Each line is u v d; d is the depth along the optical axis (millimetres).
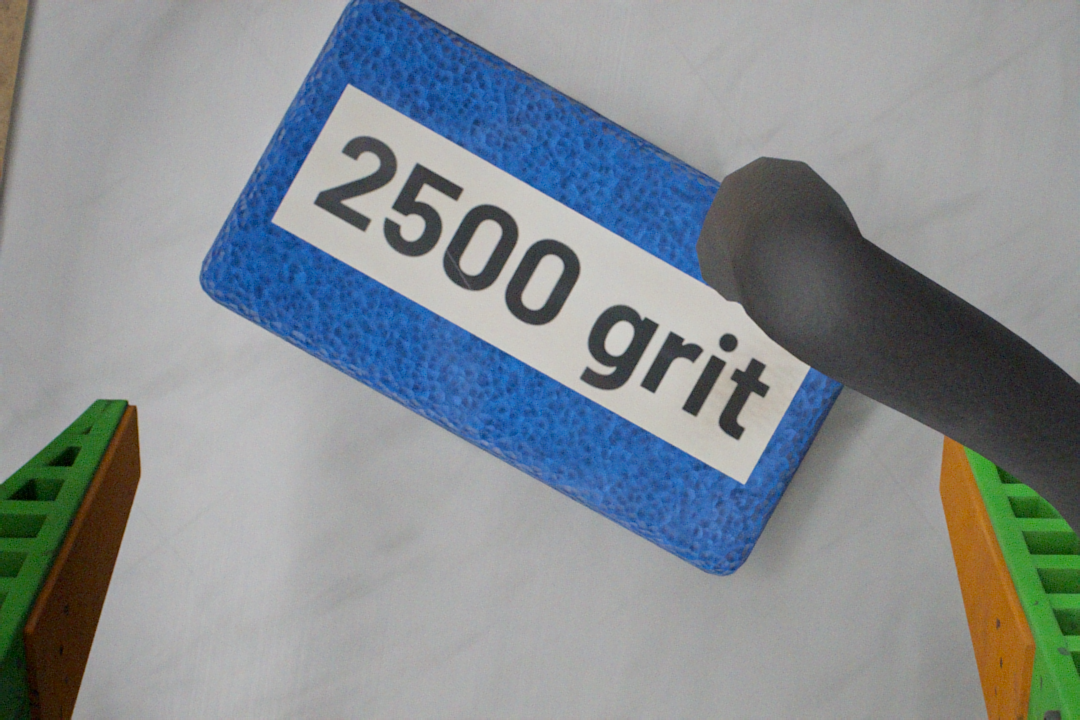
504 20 357
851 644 370
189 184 354
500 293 338
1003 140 367
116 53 351
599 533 364
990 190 368
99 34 351
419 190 336
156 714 358
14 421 353
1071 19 367
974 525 285
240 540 358
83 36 351
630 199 339
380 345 337
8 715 236
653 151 341
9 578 250
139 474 302
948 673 372
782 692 369
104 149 352
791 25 362
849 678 370
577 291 339
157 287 354
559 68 359
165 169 353
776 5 362
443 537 362
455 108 336
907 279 75
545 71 359
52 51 350
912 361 75
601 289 339
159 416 355
